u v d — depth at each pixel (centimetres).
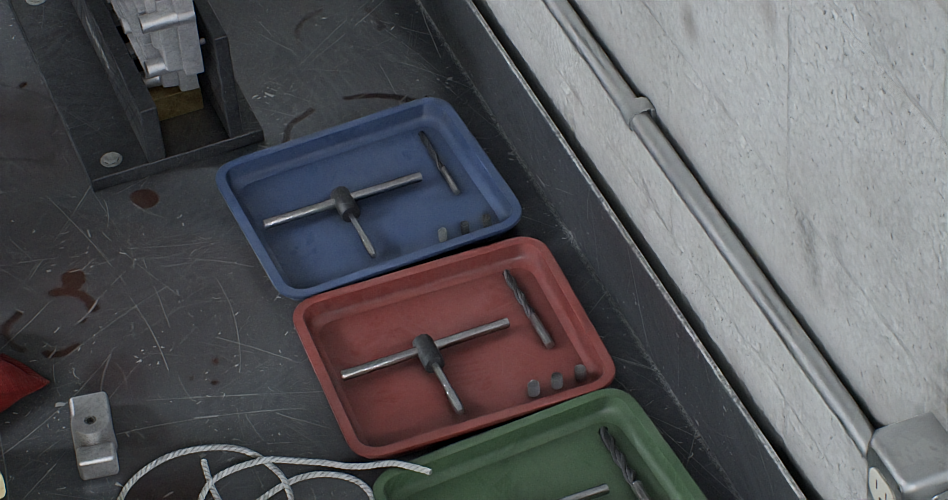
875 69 169.7
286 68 261.1
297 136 253.5
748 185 198.0
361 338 232.3
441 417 224.7
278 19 266.9
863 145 175.0
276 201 246.2
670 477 217.2
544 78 240.1
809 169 185.4
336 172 248.7
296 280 238.3
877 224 176.7
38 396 230.3
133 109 248.6
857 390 189.3
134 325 236.0
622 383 226.8
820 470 201.7
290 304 236.6
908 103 166.6
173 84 251.9
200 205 247.1
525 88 240.5
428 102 252.4
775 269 197.9
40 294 239.7
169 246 243.3
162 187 249.4
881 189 174.3
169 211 246.8
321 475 220.8
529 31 240.8
